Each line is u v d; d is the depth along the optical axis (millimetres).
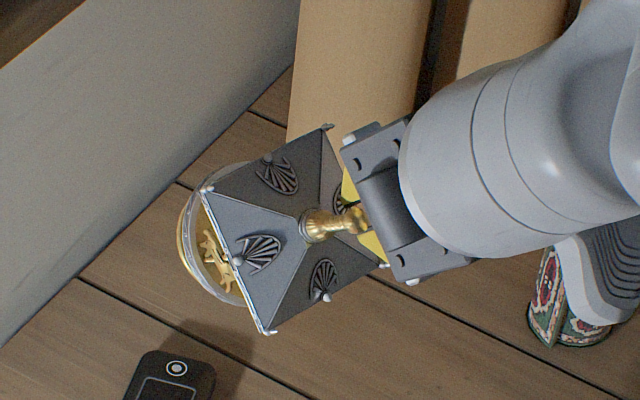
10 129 1159
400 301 1330
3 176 1179
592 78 555
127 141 1333
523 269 1369
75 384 1235
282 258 798
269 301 801
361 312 1317
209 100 1442
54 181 1251
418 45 1258
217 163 1422
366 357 1284
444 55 1375
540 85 563
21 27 647
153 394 1217
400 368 1280
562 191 567
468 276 1357
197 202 833
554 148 558
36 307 1319
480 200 612
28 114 1172
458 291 1344
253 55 1485
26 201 1226
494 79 604
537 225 604
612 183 559
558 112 556
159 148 1393
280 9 1493
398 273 731
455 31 1346
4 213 1204
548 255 1263
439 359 1290
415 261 712
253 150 1439
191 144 1449
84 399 1226
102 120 1278
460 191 618
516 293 1349
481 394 1269
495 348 1304
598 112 556
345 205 792
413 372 1278
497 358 1297
